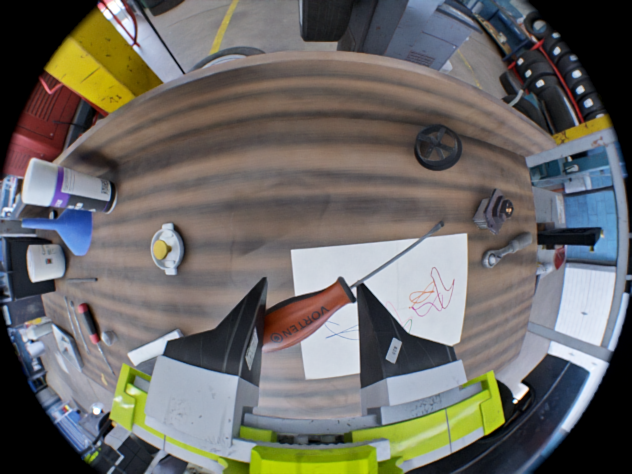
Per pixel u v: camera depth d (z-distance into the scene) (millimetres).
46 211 210
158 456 78
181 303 249
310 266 258
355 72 159
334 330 260
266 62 137
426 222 268
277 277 257
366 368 78
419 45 555
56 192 98
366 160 263
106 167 220
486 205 237
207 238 252
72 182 127
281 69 150
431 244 268
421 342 69
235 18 1085
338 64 147
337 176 261
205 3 1043
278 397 257
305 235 259
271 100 202
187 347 61
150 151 241
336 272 260
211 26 1071
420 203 267
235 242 254
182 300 249
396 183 265
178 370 51
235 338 70
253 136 254
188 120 201
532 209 289
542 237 529
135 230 243
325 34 542
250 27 1099
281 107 221
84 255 232
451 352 62
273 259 257
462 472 288
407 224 266
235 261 254
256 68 142
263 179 255
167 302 247
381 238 264
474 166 274
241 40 1098
